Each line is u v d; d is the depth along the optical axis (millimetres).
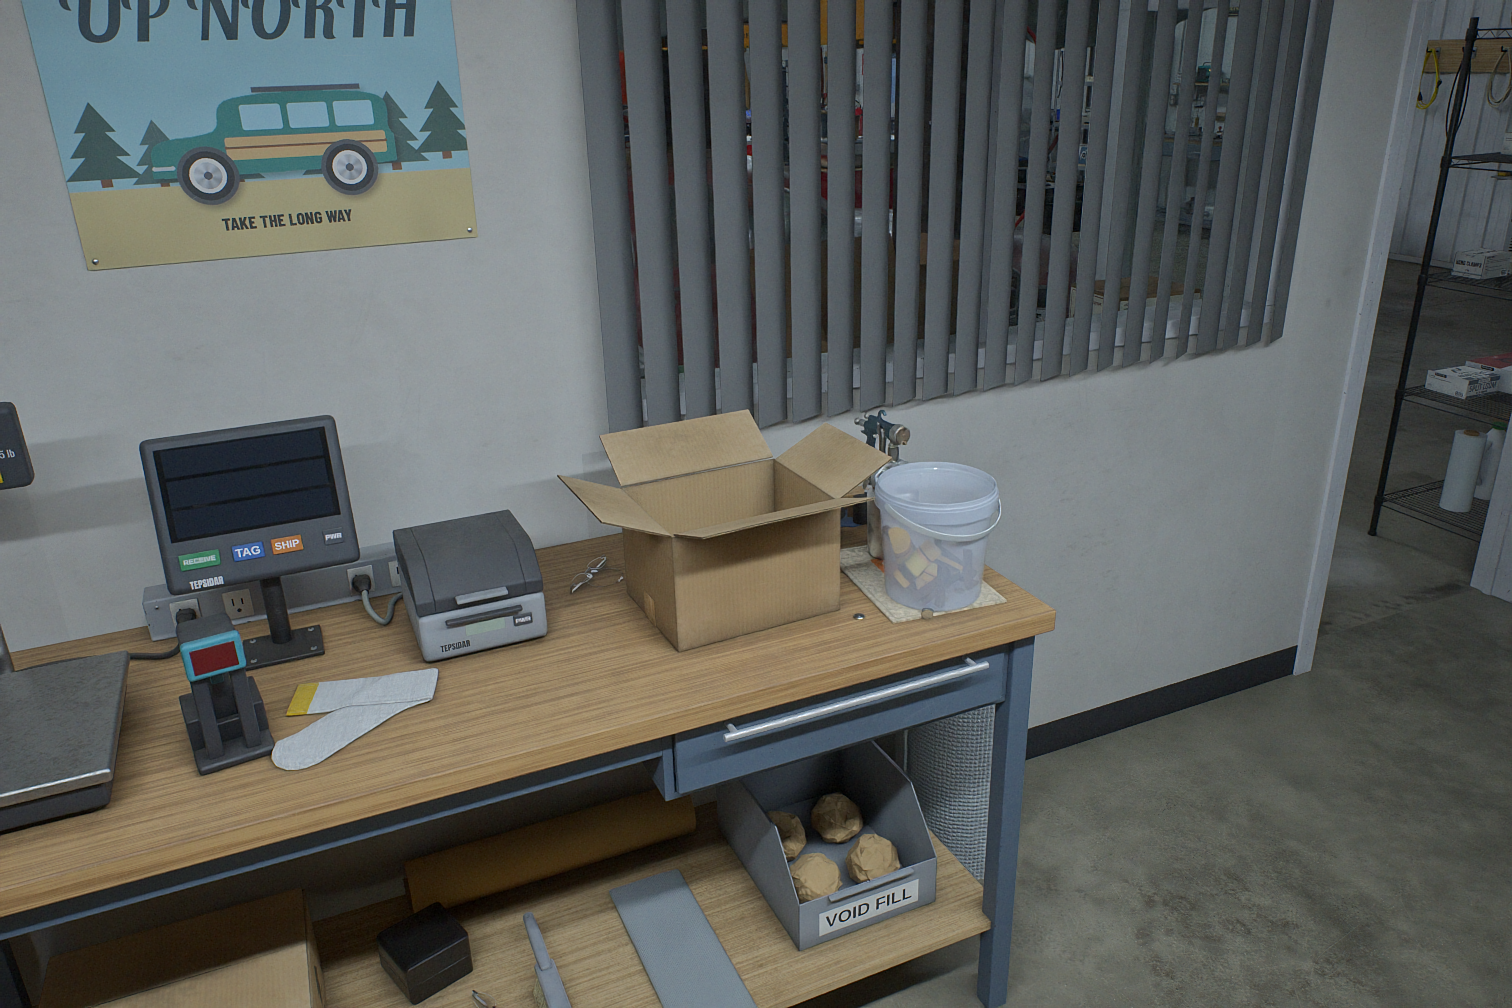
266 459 1715
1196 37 2399
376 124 1808
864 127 2118
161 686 1712
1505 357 4130
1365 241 2863
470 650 1765
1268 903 2465
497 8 1828
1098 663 2974
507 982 2024
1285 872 2555
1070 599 2848
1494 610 3686
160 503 1661
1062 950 2352
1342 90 2659
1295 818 2731
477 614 1746
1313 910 2442
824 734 1785
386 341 1931
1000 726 1984
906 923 2136
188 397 1829
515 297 1999
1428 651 3452
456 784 1503
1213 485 2930
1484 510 4458
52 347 1725
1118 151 2381
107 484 1822
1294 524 3123
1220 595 3091
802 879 2138
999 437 2573
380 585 1974
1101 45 2284
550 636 1830
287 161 1772
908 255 2269
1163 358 2705
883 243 2246
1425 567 3995
